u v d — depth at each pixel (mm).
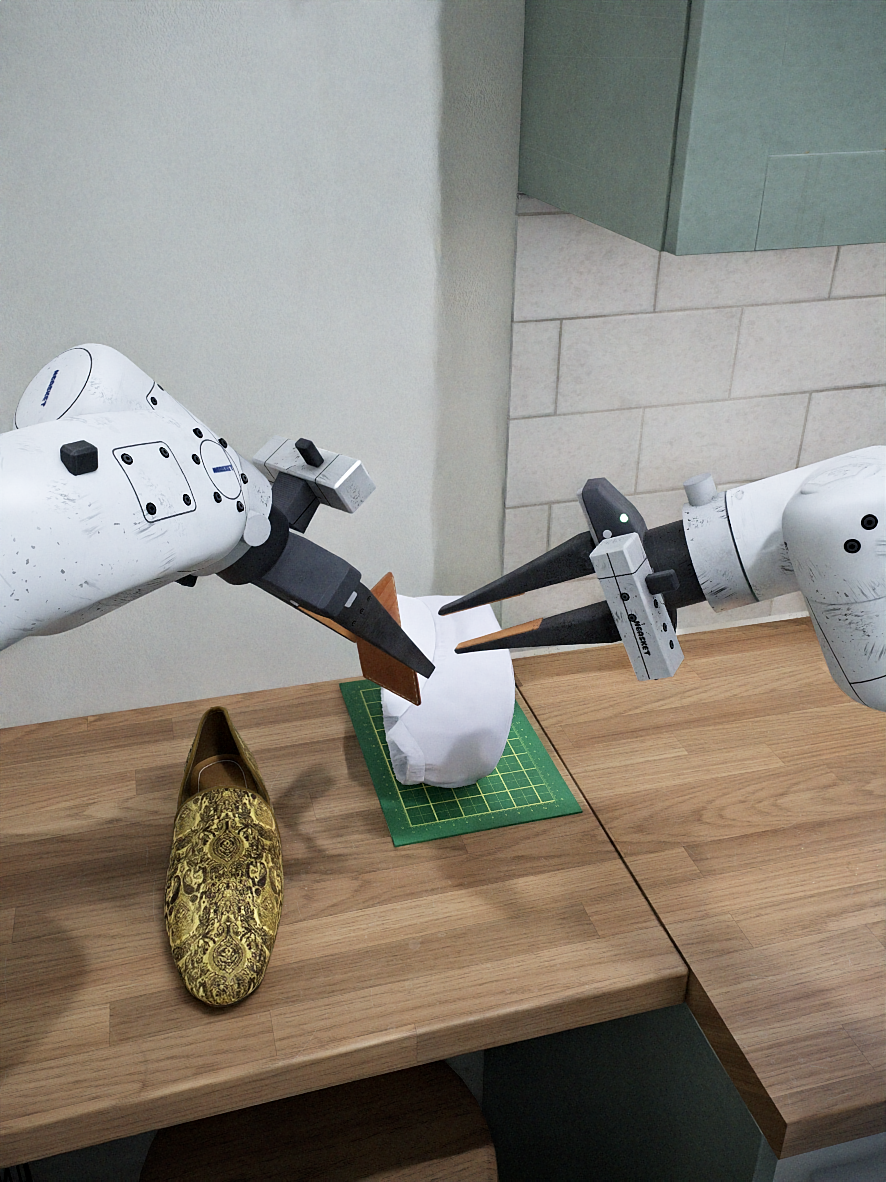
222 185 922
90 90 865
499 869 921
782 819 982
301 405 1032
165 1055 758
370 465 1080
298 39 887
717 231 719
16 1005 796
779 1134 727
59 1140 726
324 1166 952
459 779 969
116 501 420
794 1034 777
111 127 880
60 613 411
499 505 1143
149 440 452
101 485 418
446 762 953
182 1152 961
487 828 965
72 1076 744
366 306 1004
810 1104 728
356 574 630
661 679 1188
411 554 1141
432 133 949
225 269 955
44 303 928
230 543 491
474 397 1077
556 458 1124
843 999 804
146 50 862
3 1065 752
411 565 1148
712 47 662
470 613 995
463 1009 793
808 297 1116
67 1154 1423
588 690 1167
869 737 1095
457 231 995
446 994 804
